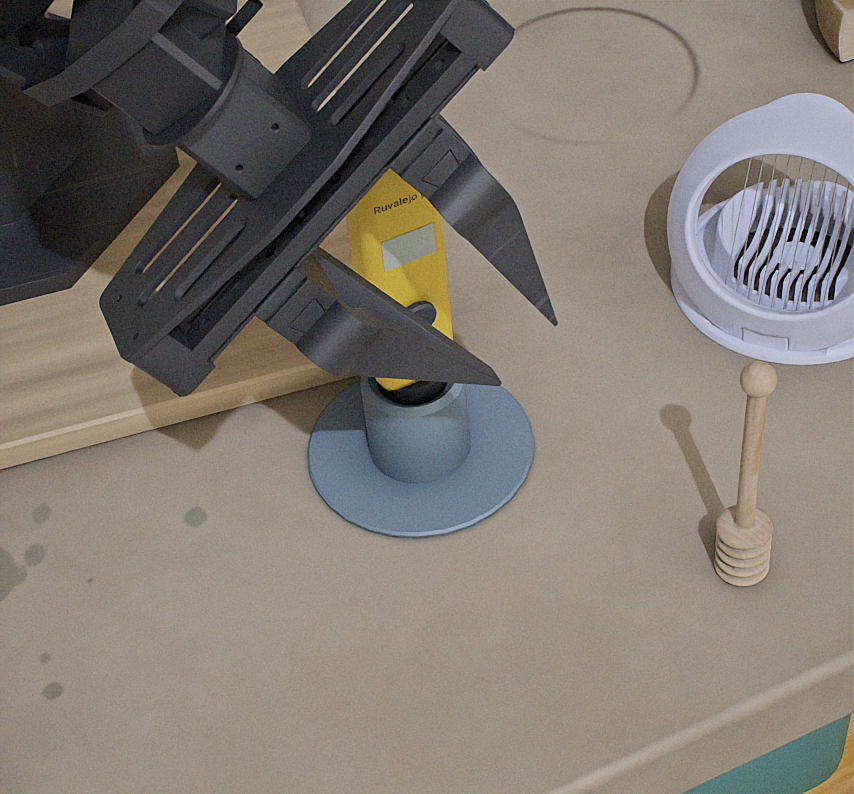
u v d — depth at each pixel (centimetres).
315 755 72.4
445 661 74.6
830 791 122.9
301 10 101.1
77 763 72.9
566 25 98.8
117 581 78.2
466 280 87.7
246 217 60.3
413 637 75.4
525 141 93.4
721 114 93.7
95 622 77.0
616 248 88.3
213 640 76.0
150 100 58.0
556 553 77.6
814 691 73.6
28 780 72.5
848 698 75.2
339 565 77.9
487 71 96.9
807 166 90.9
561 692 73.4
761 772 118.0
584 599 76.0
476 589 76.7
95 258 88.0
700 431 81.1
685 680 73.3
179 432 83.0
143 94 57.8
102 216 88.6
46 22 59.6
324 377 83.7
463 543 78.2
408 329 64.8
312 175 58.8
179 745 73.0
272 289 61.6
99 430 82.2
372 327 62.1
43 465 82.4
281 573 77.9
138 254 63.9
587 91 95.4
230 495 80.6
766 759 117.1
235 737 73.1
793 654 73.7
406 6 60.5
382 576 77.4
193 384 62.2
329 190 60.8
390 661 74.8
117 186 89.8
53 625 77.0
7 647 76.5
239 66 58.0
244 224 60.6
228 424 83.1
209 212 62.1
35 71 58.0
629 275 87.2
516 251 63.8
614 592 76.1
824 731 118.0
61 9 100.2
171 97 58.0
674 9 99.0
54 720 74.1
